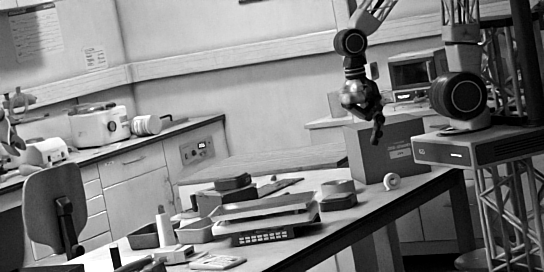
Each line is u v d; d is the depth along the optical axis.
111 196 6.847
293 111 7.482
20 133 7.241
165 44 7.885
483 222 3.974
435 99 3.743
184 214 4.617
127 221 6.942
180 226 4.477
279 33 7.418
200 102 7.836
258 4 7.454
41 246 6.373
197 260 3.734
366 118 3.673
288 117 7.510
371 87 3.678
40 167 6.464
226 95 7.718
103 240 6.765
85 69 7.746
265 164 5.743
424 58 6.588
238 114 7.701
